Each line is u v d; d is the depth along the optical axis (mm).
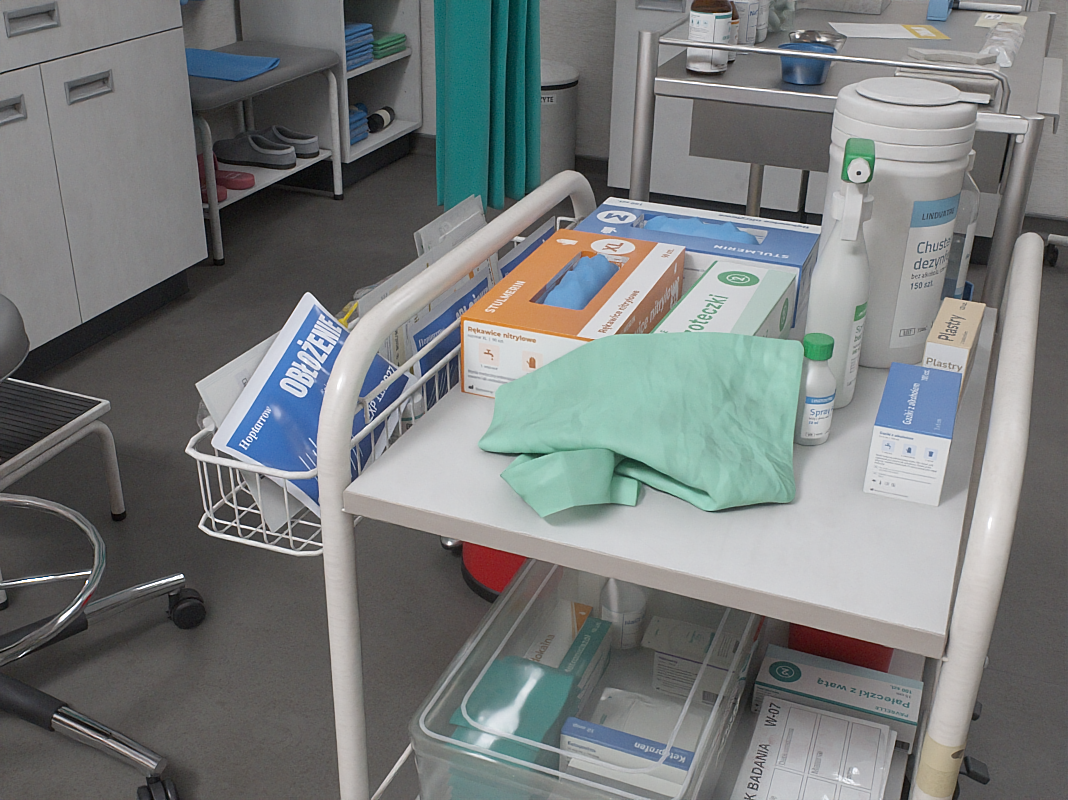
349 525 923
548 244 1173
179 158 2775
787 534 857
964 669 762
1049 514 2169
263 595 1906
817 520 874
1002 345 907
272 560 1991
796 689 1253
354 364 890
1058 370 2712
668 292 1143
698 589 814
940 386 939
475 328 1012
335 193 3687
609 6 3717
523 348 1004
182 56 2717
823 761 1160
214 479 2216
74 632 1679
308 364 1010
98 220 2563
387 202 3684
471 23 2586
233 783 1549
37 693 1529
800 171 3306
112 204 2594
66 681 1716
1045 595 1950
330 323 1048
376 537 2058
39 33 2313
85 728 1492
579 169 3978
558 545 843
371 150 3816
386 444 1023
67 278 2509
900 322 1083
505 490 902
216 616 1856
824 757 1165
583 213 1334
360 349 896
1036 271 1032
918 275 1065
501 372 1022
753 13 1502
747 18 1500
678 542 845
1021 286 996
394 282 1128
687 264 1197
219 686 1714
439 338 1038
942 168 1021
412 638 1818
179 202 2806
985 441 1281
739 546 842
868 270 995
